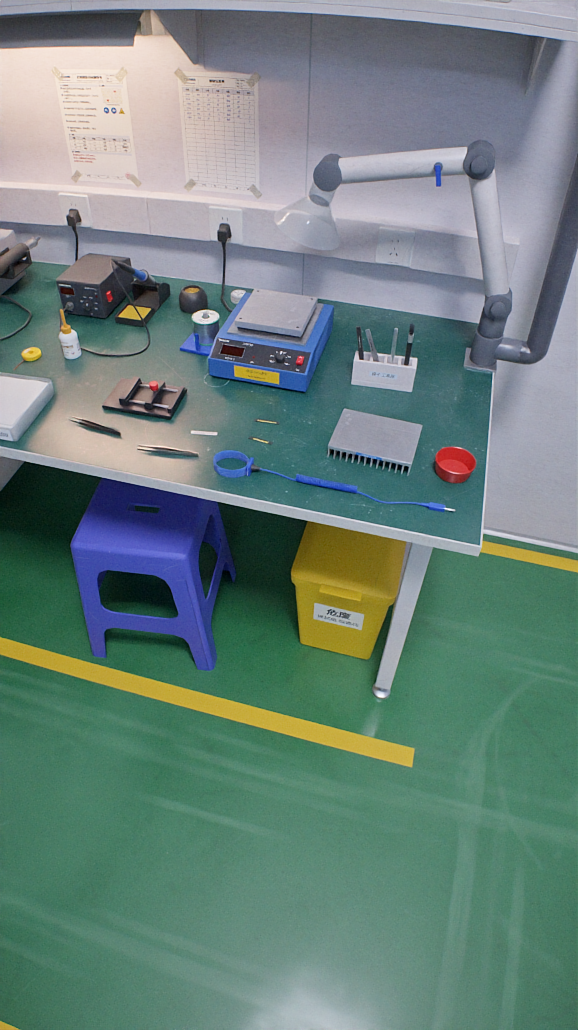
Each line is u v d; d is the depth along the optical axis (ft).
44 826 4.609
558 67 3.601
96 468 3.760
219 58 4.083
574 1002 3.840
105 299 4.820
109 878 4.378
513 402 5.520
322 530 5.135
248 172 4.644
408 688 5.475
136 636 5.780
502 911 4.264
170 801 4.778
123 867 4.435
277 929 4.185
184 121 4.467
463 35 3.619
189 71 4.191
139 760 4.993
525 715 5.313
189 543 4.650
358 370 4.280
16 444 3.883
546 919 4.218
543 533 6.575
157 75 4.260
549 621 5.975
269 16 3.811
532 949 4.085
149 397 4.081
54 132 4.755
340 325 4.912
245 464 3.794
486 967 4.015
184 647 5.711
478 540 3.413
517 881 4.404
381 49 3.804
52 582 6.178
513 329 5.020
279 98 4.195
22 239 5.587
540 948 4.088
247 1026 3.769
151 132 4.589
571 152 3.951
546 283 4.075
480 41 3.618
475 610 6.049
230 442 3.930
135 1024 3.749
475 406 4.232
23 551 6.439
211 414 4.118
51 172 5.024
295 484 3.684
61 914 4.193
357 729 5.211
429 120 4.057
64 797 4.768
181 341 4.713
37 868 4.398
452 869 4.468
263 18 3.828
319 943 4.127
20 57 4.351
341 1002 3.876
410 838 4.622
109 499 4.931
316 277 5.151
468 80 3.807
